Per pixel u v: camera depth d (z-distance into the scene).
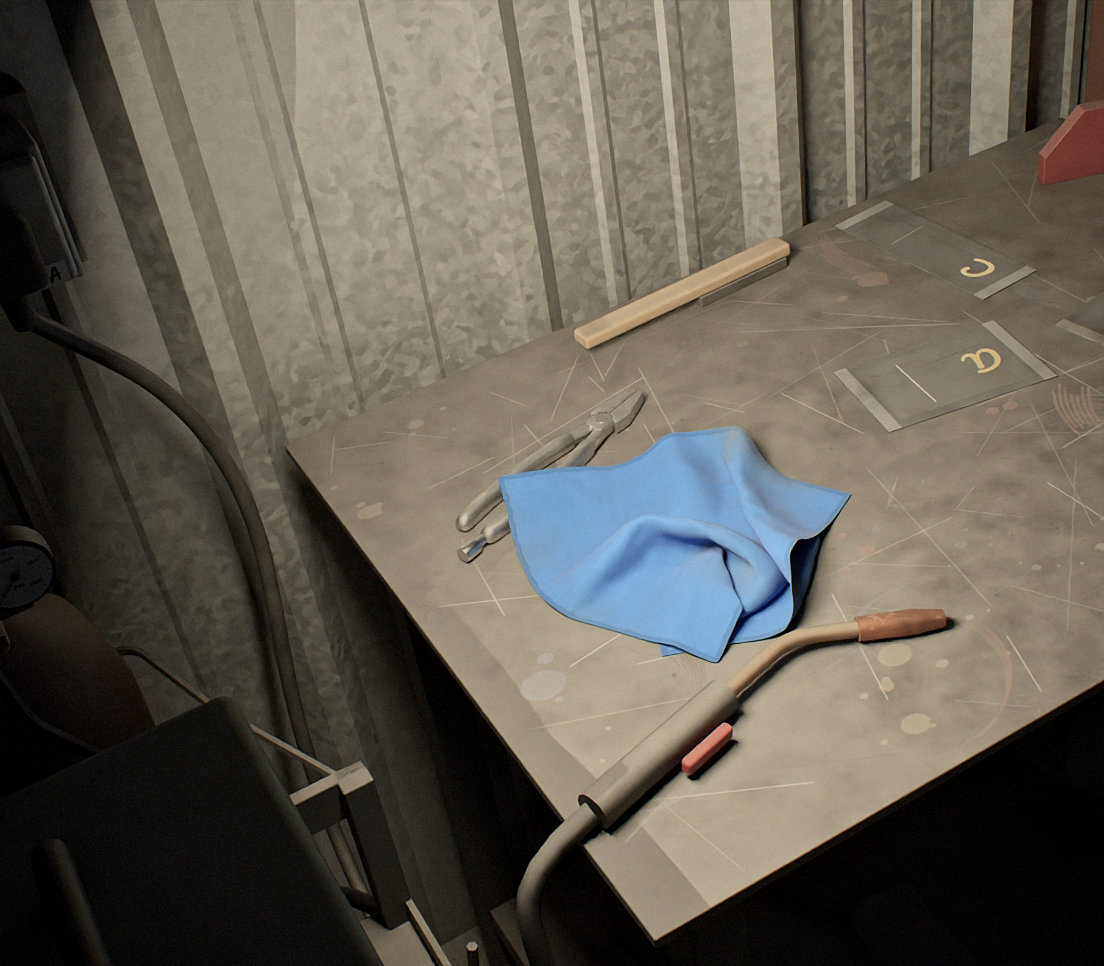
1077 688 1.038
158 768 0.955
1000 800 1.774
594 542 1.221
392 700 1.710
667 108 1.498
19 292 1.126
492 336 1.530
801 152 1.591
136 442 1.392
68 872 0.831
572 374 1.414
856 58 1.580
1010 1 1.615
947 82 1.665
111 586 1.455
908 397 1.315
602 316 1.437
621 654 1.121
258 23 1.253
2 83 1.182
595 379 1.402
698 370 1.391
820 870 1.702
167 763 0.957
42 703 1.092
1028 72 1.718
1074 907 1.651
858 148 1.642
